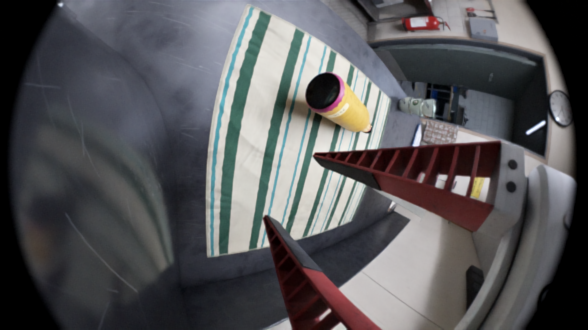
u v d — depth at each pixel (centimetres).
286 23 17.9
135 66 10.2
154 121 9.0
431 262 42.6
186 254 20.4
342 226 47.0
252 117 20.5
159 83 12.6
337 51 24.7
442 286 29.5
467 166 5.0
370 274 38.0
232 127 19.4
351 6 124.5
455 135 86.5
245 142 21.1
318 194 33.9
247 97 19.2
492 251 29.4
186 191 18.3
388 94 39.7
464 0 44.6
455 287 27.4
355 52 27.2
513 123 166.7
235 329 17.1
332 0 110.1
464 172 5.4
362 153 9.5
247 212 24.9
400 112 48.5
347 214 45.8
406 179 6.1
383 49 149.5
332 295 5.7
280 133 23.8
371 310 25.6
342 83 15.9
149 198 5.3
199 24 12.4
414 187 5.8
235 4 13.3
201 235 21.3
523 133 114.8
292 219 31.8
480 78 88.3
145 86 9.3
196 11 11.4
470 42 61.6
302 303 6.6
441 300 24.2
